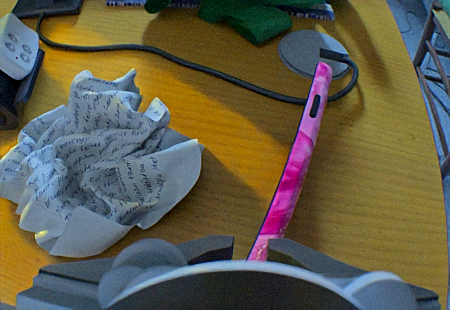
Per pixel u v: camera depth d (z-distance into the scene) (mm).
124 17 404
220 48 348
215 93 311
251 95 304
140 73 340
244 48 343
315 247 210
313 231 217
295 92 298
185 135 287
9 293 222
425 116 255
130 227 221
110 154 265
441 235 186
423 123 251
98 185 261
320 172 245
